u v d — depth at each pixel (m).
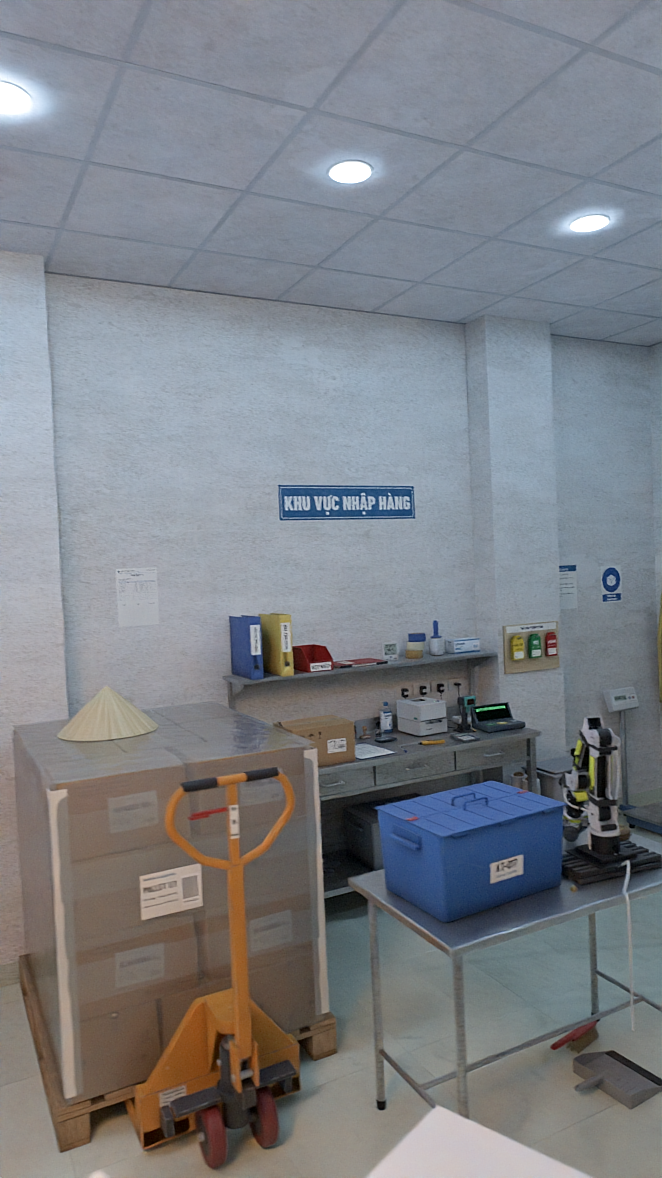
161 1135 2.520
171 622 4.170
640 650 5.759
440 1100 2.711
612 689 5.632
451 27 2.225
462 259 3.944
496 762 4.403
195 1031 2.570
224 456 4.300
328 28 2.207
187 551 4.208
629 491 5.701
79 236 3.481
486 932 2.249
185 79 2.404
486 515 4.930
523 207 3.389
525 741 4.497
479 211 3.407
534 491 5.026
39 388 3.668
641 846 2.742
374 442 4.730
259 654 4.085
